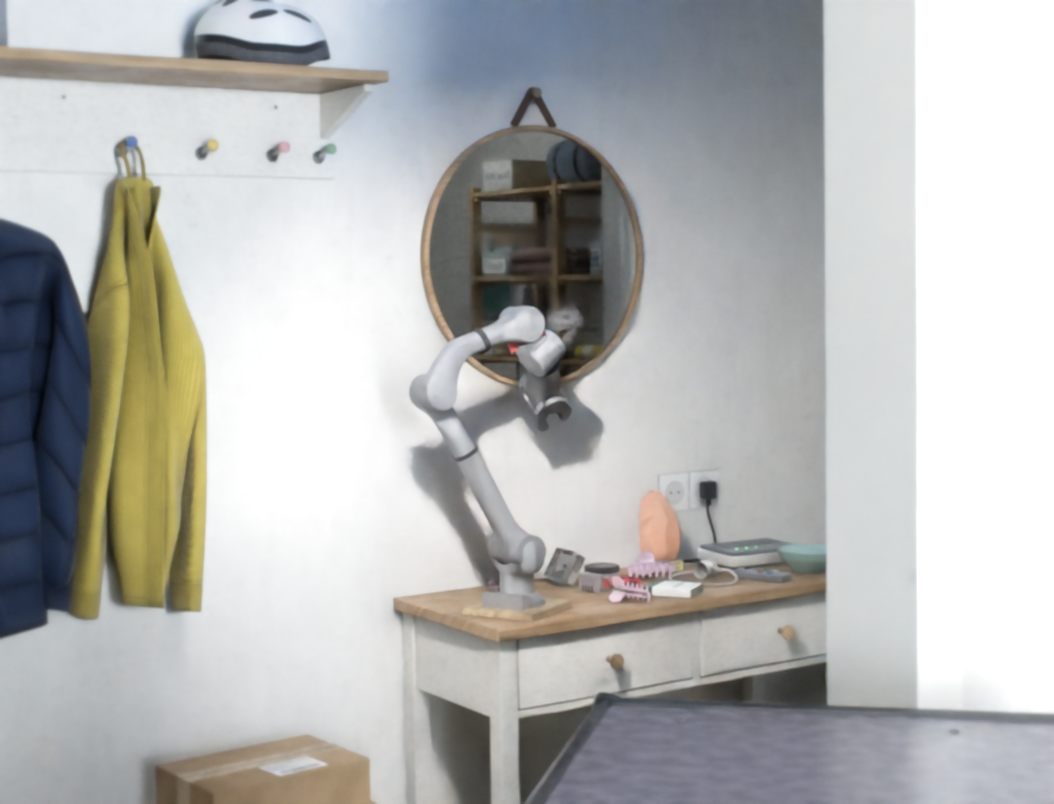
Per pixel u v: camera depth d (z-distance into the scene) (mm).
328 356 3257
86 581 2919
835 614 1754
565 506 3581
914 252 1641
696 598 3288
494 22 3437
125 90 2994
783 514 3926
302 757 3007
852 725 1390
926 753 1304
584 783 1240
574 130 3557
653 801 1195
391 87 3311
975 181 1700
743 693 3841
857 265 1706
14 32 2901
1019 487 1754
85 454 2916
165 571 2966
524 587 3155
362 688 3326
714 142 3769
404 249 3341
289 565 3228
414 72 3338
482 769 3490
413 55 3336
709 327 3781
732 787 1225
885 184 1669
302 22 2985
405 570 3370
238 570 3170
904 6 1638
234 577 3166
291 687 3240
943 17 1643
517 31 3469
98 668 3026
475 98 3419
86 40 2971
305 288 3225
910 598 1665
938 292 1654
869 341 1696
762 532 3892
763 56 3839
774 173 3871
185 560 2986
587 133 3576
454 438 3076
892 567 1683
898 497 1672
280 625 3222
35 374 2847
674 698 3766
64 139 2937
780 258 3891
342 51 3249
